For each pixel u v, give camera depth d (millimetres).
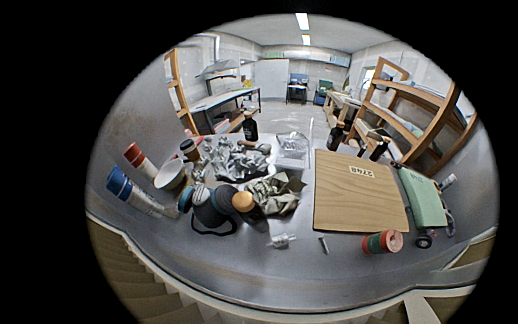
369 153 491
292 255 250
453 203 332
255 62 1684
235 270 201
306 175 372
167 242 200
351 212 304
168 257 108
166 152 363
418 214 297
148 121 168
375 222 292
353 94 1817
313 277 224
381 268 232
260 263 234
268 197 296
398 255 249
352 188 347
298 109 2956
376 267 234
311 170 385
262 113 2609
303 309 72
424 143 407
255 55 1410
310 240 271
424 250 249
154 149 279
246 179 348
